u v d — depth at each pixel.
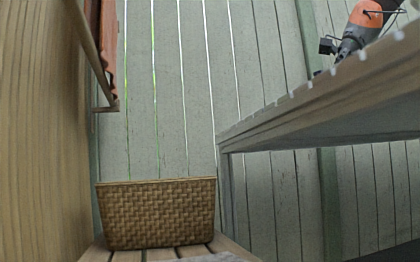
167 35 1.238
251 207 1.200
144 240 0.649
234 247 0.621
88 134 1.097
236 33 1.296
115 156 1.134
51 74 0.645
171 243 0.659
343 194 1.283
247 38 1.302
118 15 1.213
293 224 1.222
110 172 1.122
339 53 0.994
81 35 0.516
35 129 0.529
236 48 1.286
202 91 1.231
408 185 1.360
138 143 1.156
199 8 1.282
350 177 1.301
